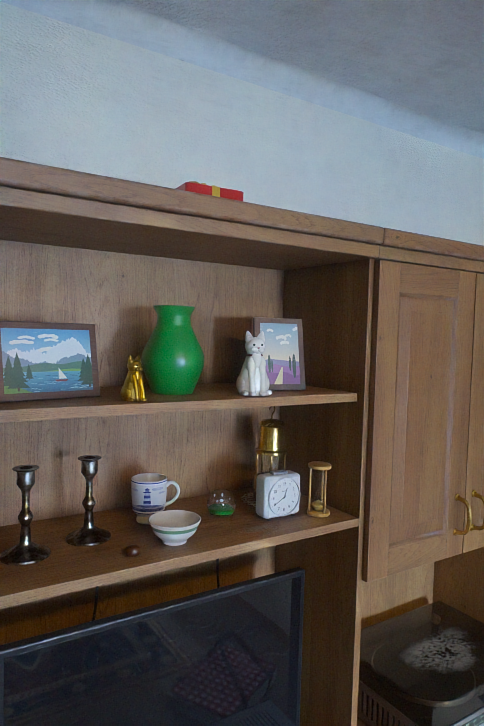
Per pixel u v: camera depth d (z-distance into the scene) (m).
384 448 1.297
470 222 2.027
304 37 1.346
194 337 1.174
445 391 1.416
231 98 1.452
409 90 1.618
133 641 1.136
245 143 1.483
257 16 1.263
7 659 1.003
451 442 1.434
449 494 1.442
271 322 1.317
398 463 1.335
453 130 1.900
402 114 1.768
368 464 1.287
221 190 1.164
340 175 1.673
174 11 1.252
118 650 1.120
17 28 1.162
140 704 1.154
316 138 1.614
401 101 1.695
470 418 1.472
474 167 2.020
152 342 1.150
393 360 1.296
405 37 1.334
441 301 1.390
